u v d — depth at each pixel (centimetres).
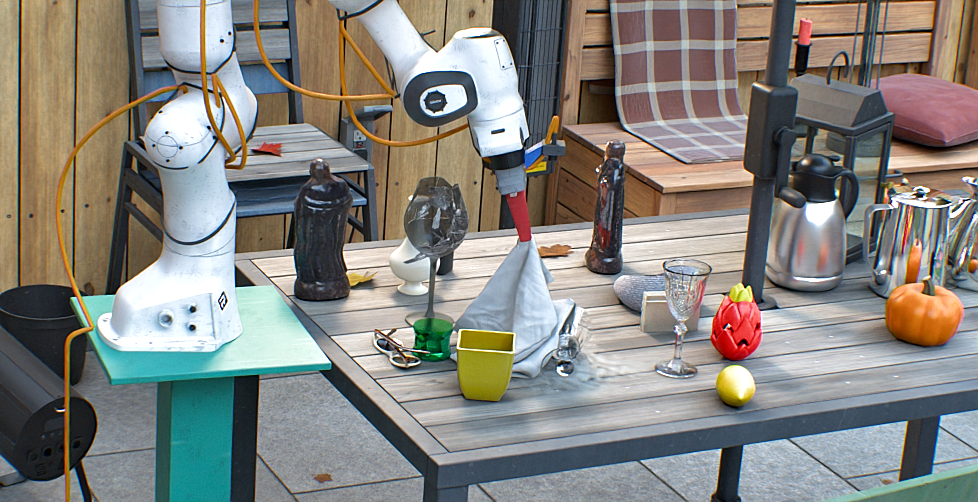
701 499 477.8
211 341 339.0
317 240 365.9
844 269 402.0
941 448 511.5
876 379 352.5
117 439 486.9
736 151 567.6
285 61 541.3
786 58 367.3
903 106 586.7
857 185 388.5
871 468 498.5
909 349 366.1
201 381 343.9
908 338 366.6
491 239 404.7
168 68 541.2
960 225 396.4
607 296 380.6
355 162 510.9
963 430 522.3
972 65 640.6
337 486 472.3
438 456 314.4
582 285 384.8
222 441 348.6
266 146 516.5
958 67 646.5
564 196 588.2
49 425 431.7
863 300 387.1
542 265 348.0
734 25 595.9
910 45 627.9
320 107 562.4
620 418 331.4
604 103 598.2
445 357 348.0
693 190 542.8
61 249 341.3
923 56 631.2
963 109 587.0
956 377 355.5
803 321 375.3
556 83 544.9
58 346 504.4
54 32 525.5
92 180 542.4
